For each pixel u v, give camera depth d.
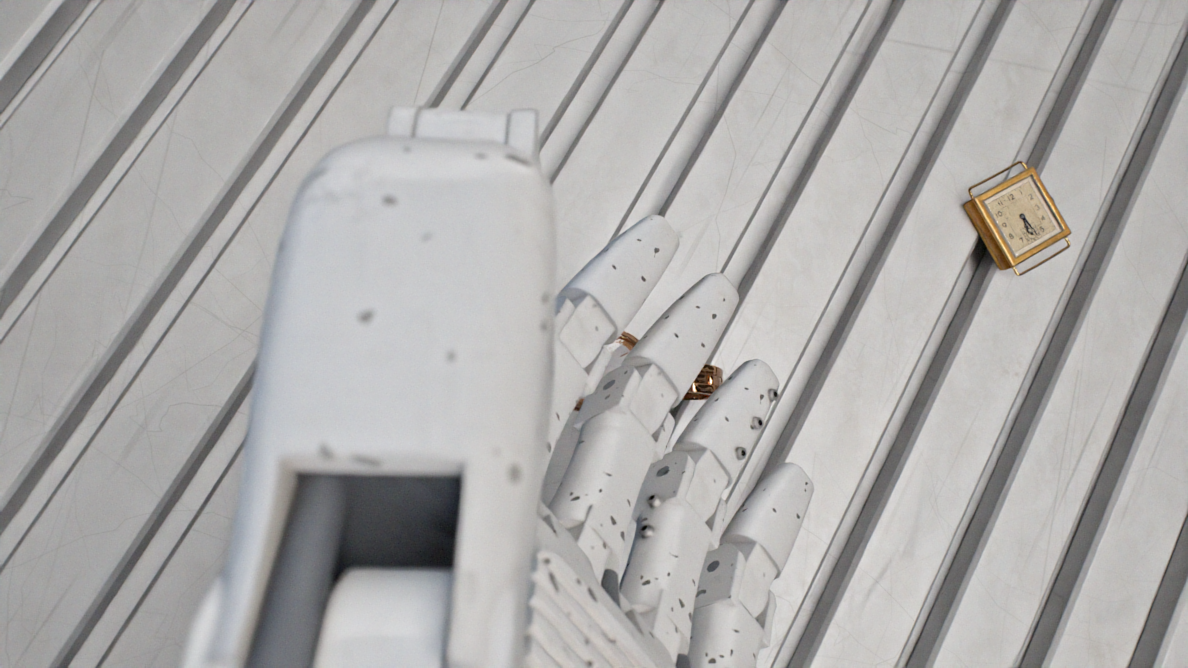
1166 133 0.305
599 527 0.137
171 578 0.233
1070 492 0.279
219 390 0.242
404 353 0.053
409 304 0.054
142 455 0.236
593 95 0.285
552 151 0.280
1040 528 0.275
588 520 0.136
